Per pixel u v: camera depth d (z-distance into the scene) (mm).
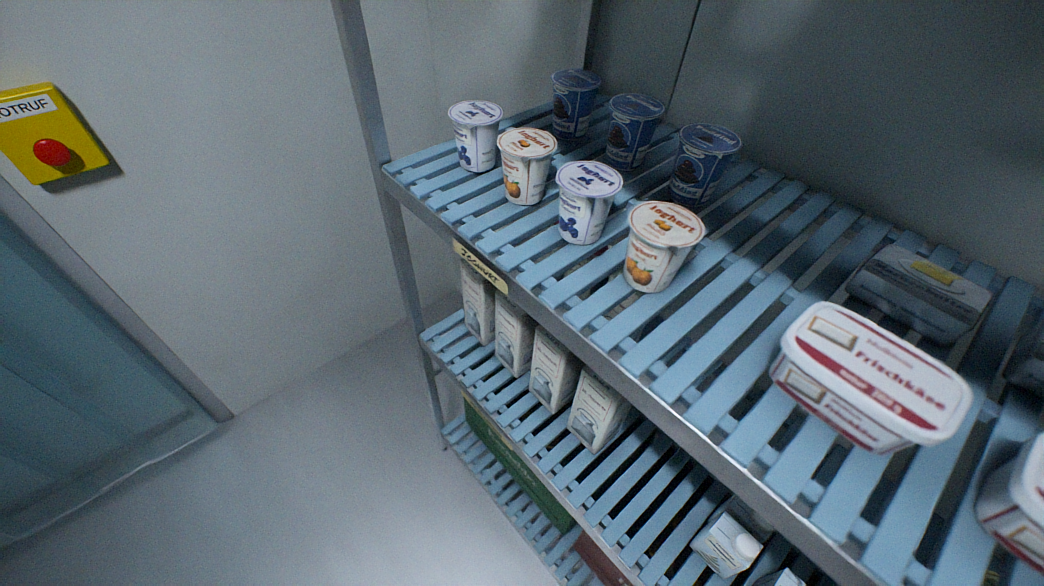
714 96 650
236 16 831
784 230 526
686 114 696
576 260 487
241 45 862
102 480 1270
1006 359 537
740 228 526
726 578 616
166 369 1156
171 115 853
